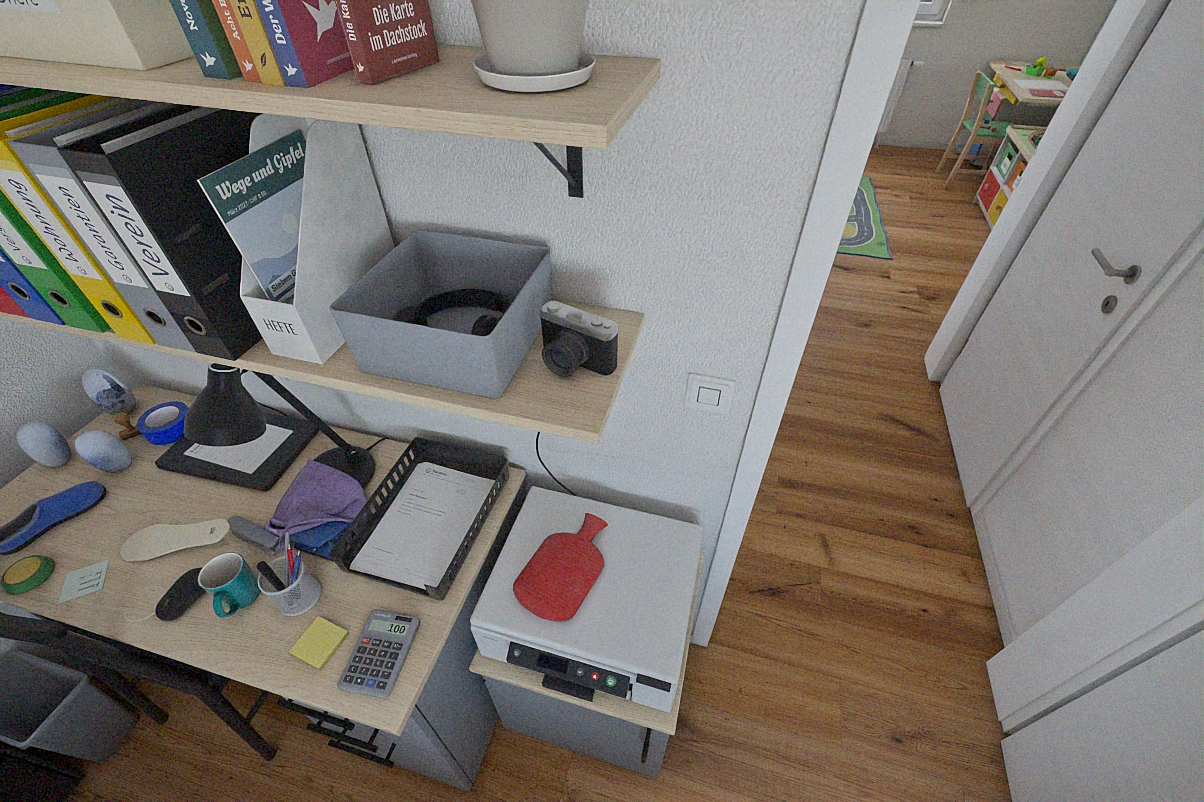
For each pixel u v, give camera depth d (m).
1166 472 1.313
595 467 1.309
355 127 0.838
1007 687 1.614
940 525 2.102
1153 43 1.623
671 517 1.361
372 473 1.350
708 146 0.747
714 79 0.691
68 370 1.514
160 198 0.718
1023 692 1.541
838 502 2.179
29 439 1.310
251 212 0.785
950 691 1.682
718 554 1.393
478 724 1.432
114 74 0.636
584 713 1.259
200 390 1.577
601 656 1.050
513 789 1.506
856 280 3.352
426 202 0.933
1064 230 1.870
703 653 1.762
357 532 1.207
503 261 0.929
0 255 0.850
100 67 0.657
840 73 0.652
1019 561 1.804
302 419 1.532
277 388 1.118
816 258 0.799
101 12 0.611
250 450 1.393
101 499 1.307
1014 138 3.620
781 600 1.888
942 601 1.886
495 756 1.562
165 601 1.092
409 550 1.200
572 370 0.806
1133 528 1.376
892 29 0.603
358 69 0.603
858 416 2.520
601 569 1.150
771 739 1.589
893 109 4.678
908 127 4.841
